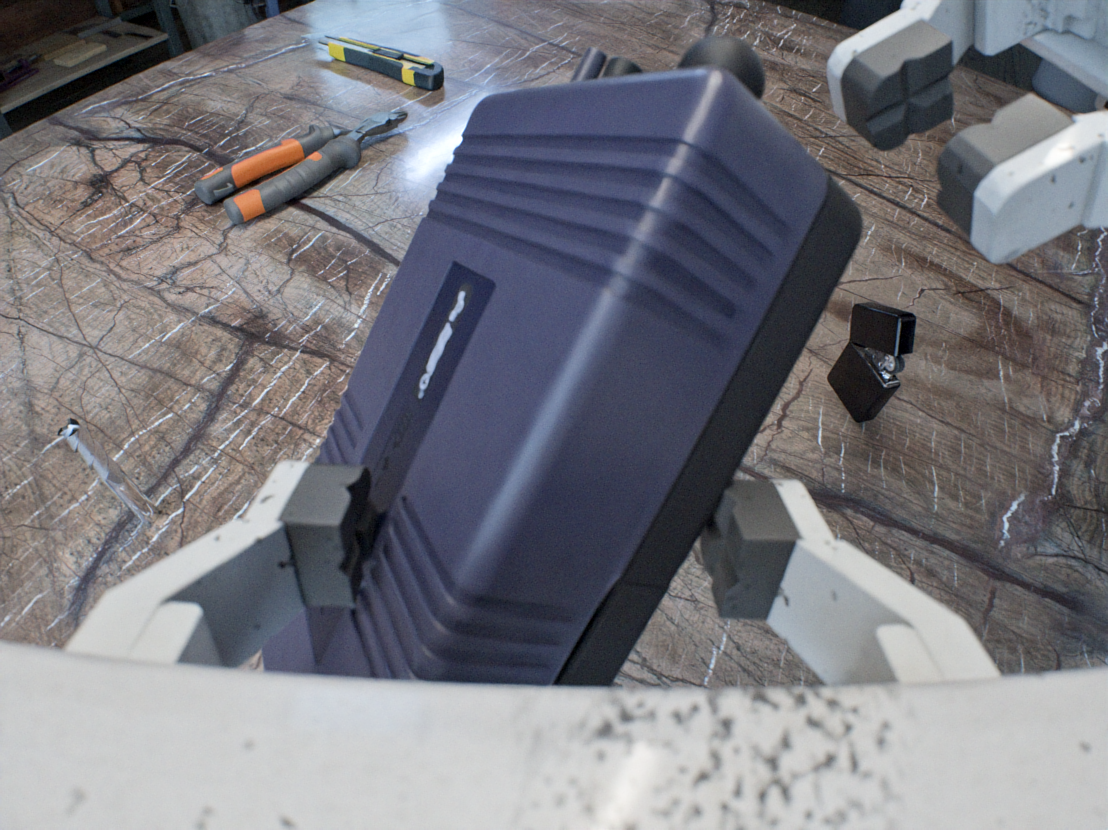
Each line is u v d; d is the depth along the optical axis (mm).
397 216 443
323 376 344
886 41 99
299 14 703
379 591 98
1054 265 472
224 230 423
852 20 2986
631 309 74
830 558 83
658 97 76
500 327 91
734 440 92
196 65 601
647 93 78
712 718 53
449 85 587
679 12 781
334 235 425
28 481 288
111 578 261
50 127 513
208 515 285
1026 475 331
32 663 52
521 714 52
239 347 354
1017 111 81
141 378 334
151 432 312
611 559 89
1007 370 385
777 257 82
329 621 110
